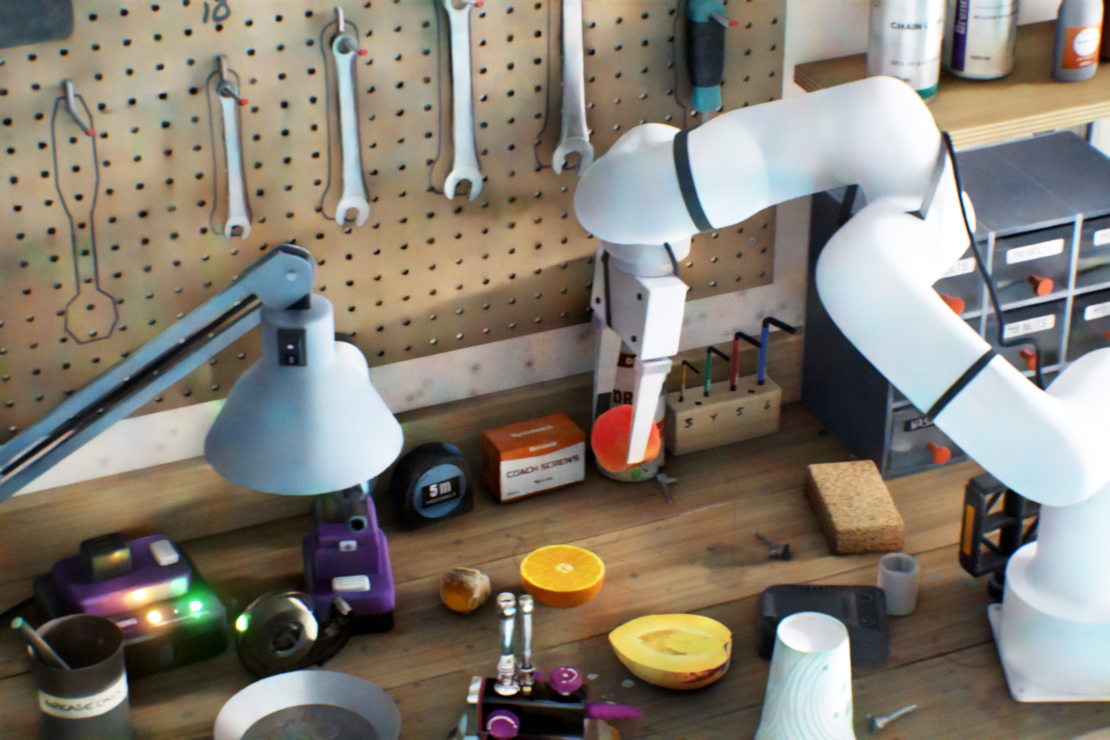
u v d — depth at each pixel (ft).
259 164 6.972
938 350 6.216
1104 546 6.603
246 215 7.011
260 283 5.482
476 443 7.688
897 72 7.265
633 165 6.712
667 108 7.402
